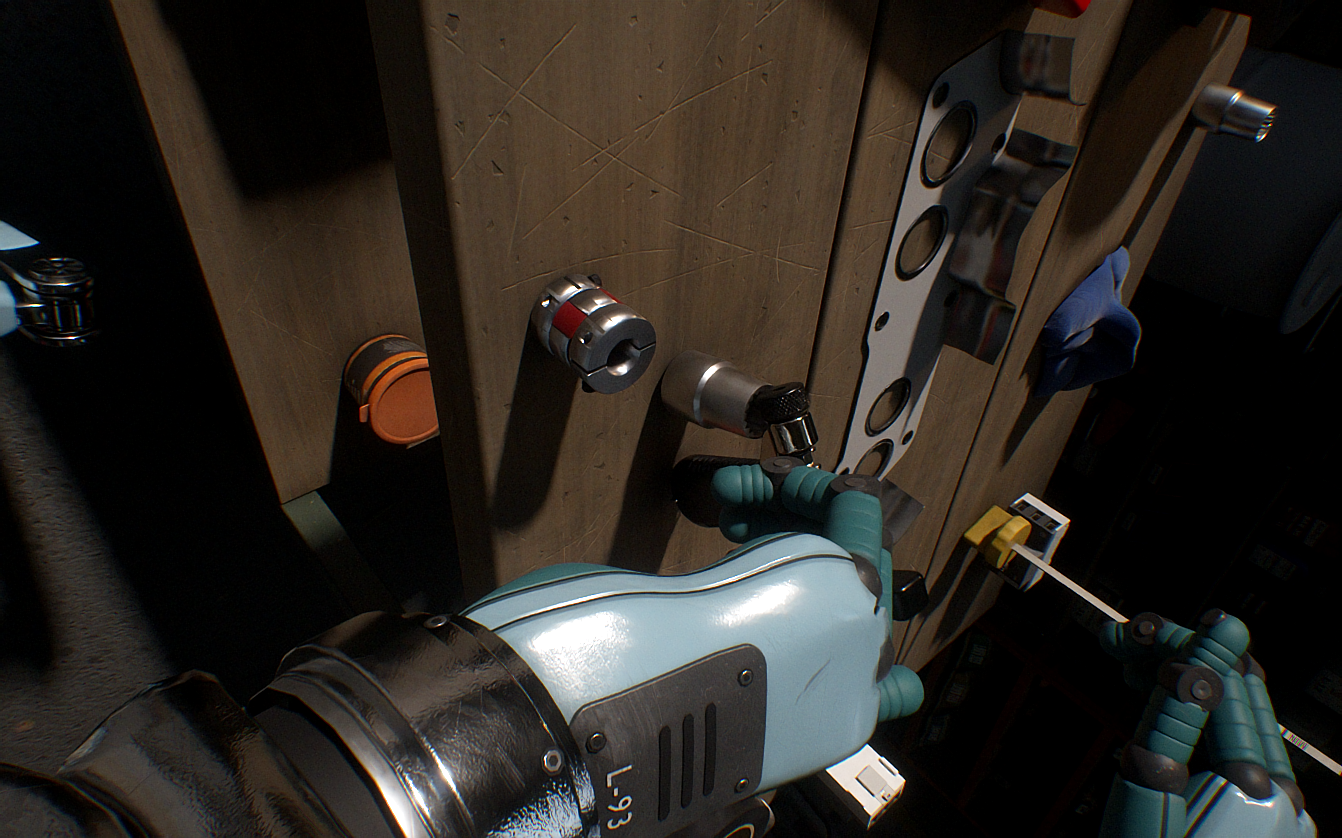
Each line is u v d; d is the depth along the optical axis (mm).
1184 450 2826
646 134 300
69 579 1130
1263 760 273
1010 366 649
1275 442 2893
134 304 1008
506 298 296
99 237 949
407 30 238
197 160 745
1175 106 596
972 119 431
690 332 373
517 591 159
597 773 148
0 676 1139
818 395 479
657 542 447
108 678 1247
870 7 342
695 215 337
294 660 144
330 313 899
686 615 162
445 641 140
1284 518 2615
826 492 221
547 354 323
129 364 1039
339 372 942
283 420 929
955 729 4386
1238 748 272
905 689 230
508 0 243
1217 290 1777
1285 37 2199
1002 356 628
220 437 1165
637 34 276
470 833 119
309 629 1453
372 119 824
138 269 991
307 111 782
